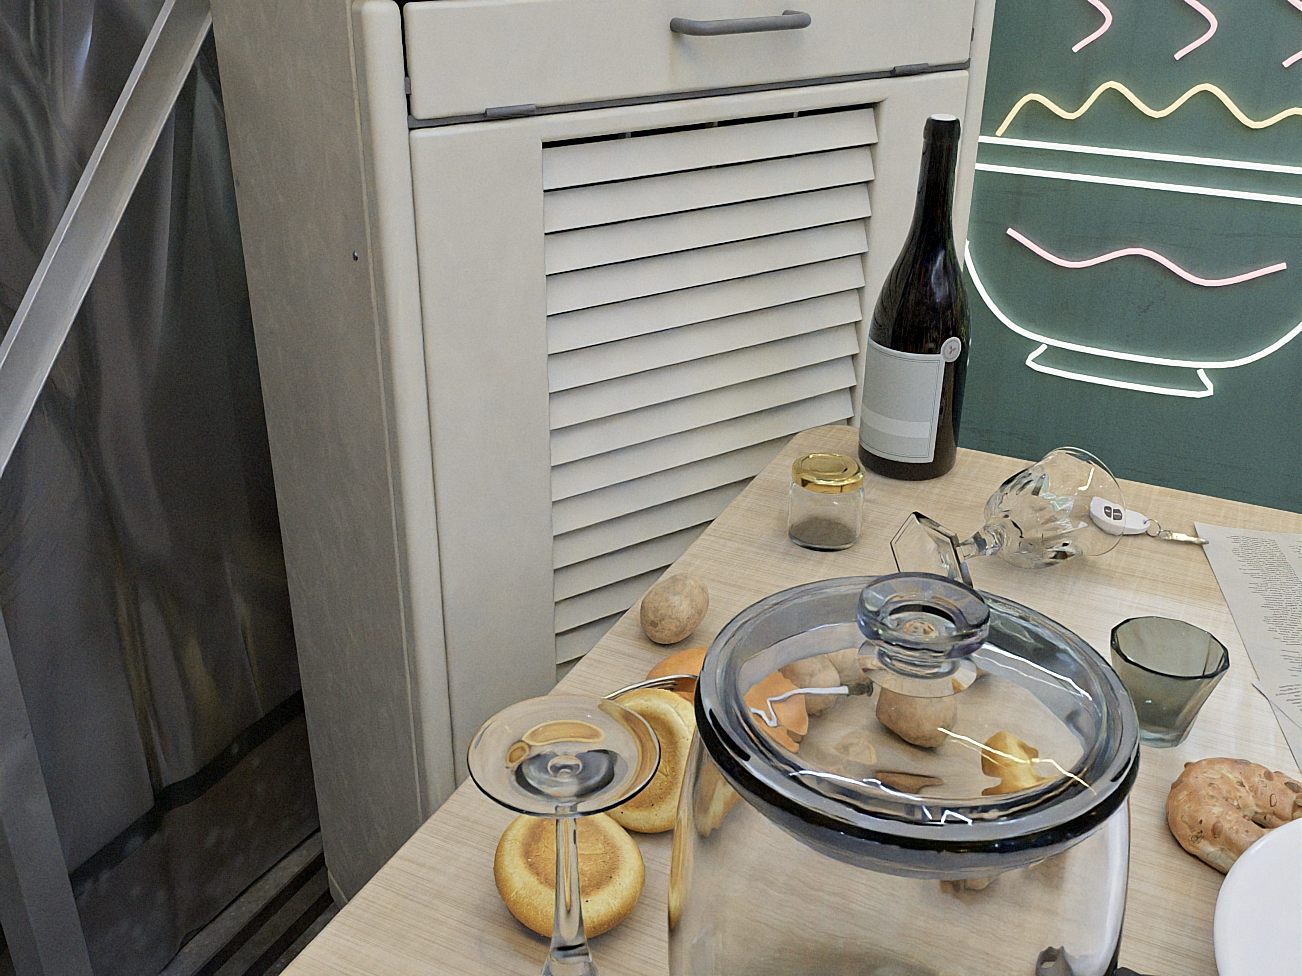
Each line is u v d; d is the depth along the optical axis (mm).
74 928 1255
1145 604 911
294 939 1595
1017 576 945
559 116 957
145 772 1885
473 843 686
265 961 1549
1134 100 1579
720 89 1031
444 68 890
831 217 1153
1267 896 593
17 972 1258
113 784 1861
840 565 956
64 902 1236
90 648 2173
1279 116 1517
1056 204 1680
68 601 2035
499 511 1061
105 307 1982
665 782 679
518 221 968
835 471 961
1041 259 1717
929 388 1041
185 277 2117
